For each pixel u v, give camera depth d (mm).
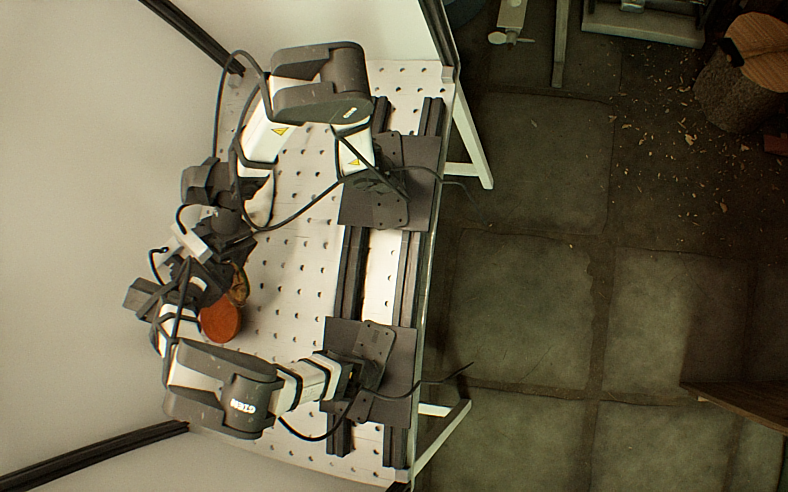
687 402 1741
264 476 734
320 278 904
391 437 820
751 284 1813
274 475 753
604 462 1707
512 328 1794
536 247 1843
